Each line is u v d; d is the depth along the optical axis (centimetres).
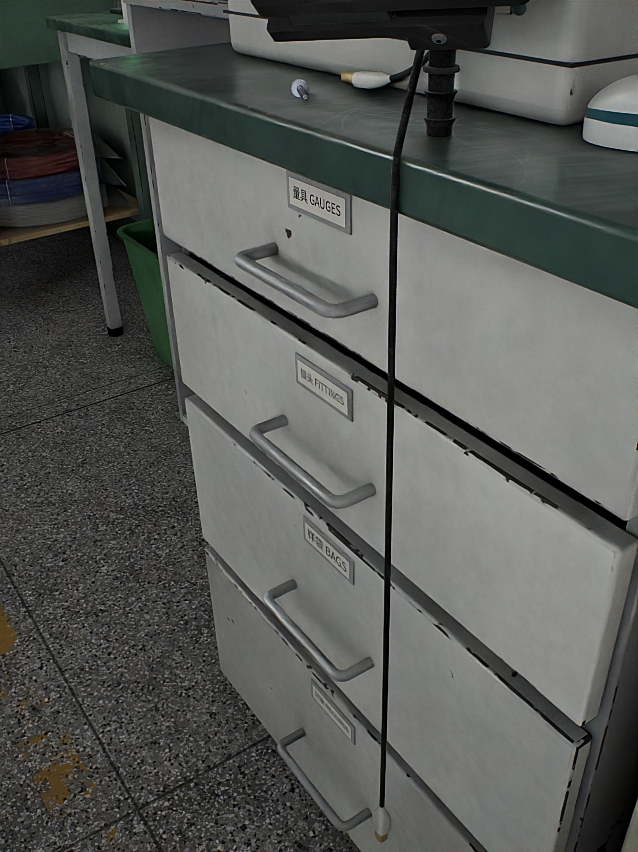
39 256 256.5
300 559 70.9
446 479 49.2
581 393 38.1
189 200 66.2
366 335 51.4
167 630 123.4
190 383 79.0
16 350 202.5
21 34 189.1
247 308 64.0
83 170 185.2
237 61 61.9
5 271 246.9
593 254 30.6
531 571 45.3
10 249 262.8
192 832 96.2
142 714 110.6
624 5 39.5
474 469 46.7
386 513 48.4
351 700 71.6
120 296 228.2
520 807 54.2
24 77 296.1
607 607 41.3
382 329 49.7
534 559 44.8
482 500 47.0
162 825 97.0
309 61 56.5
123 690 114.1
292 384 61.7
